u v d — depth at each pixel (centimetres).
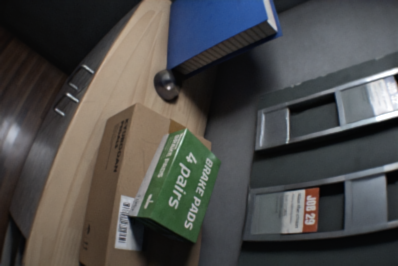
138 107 42.1
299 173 43.9
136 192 37.8
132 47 59.3
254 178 50.8
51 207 36.5
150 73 62.1
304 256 34.3
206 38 58.0
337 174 38.1
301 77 57.8
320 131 45.0
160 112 61.7
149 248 36.5
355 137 38.7
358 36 49.7
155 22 67.7
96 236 35.1
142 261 34.8
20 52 109.7
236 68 79.0
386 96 35.0
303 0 71.1
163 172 36.7
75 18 95.6
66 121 52.4
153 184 36.3
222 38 54.2
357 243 29.0
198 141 42.2
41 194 36.3
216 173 43.8
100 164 43.6
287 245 37.7
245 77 73.4
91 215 38.9
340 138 41.0
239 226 48.8
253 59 75.3
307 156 44.5
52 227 35.4
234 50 59.1
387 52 41.5
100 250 32.8
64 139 41.9
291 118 51.9
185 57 61.9
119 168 37.7
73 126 43.8
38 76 117.8
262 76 68.3
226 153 62.9
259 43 55.0
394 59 37.8
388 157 31.9
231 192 55.2
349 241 30.2
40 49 115.5
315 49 58.7
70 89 80.0
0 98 97.7
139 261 34.4
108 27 98.8
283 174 46.4
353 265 27.3
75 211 39.9
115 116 47.0
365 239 28.3
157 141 43.5
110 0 85.9
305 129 47.9
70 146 42.4
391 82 35.1
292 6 74.6
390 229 25.4
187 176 38.4
